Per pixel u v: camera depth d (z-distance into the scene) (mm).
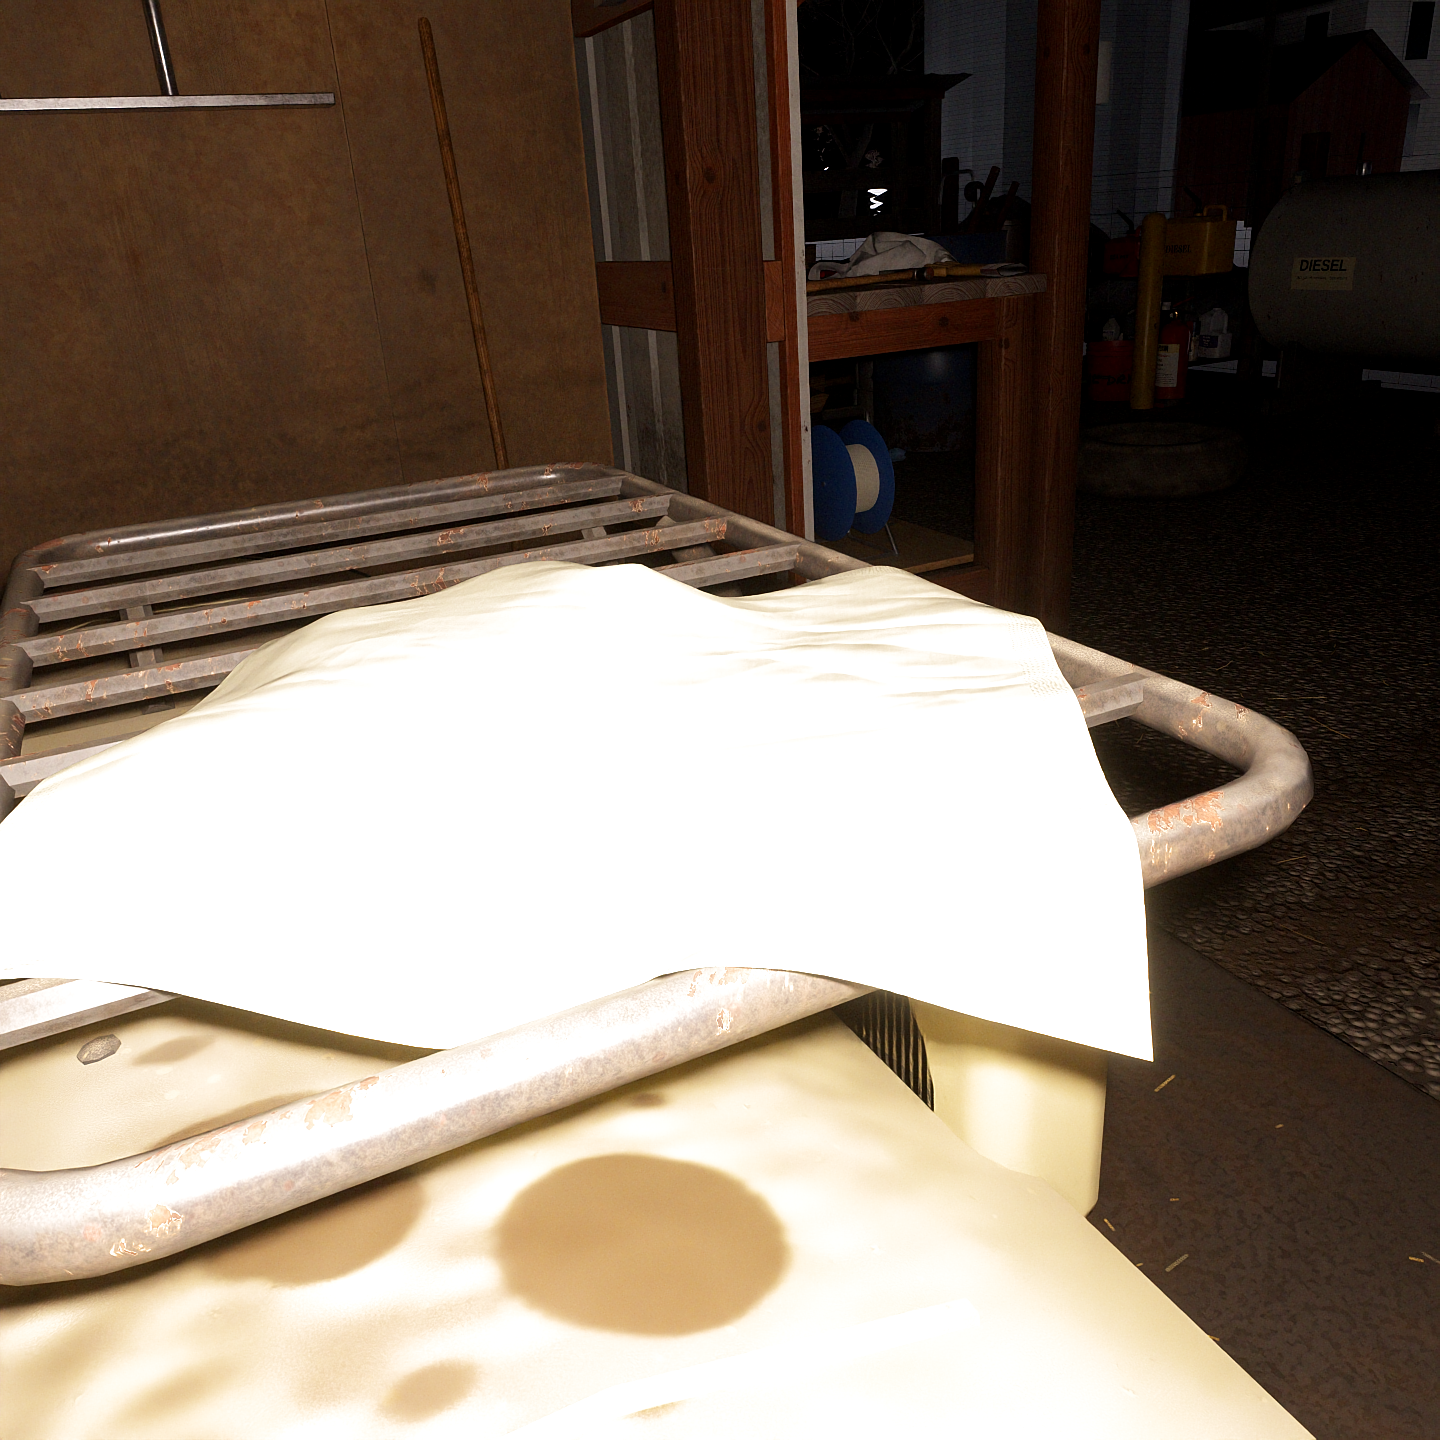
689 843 374
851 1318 318
